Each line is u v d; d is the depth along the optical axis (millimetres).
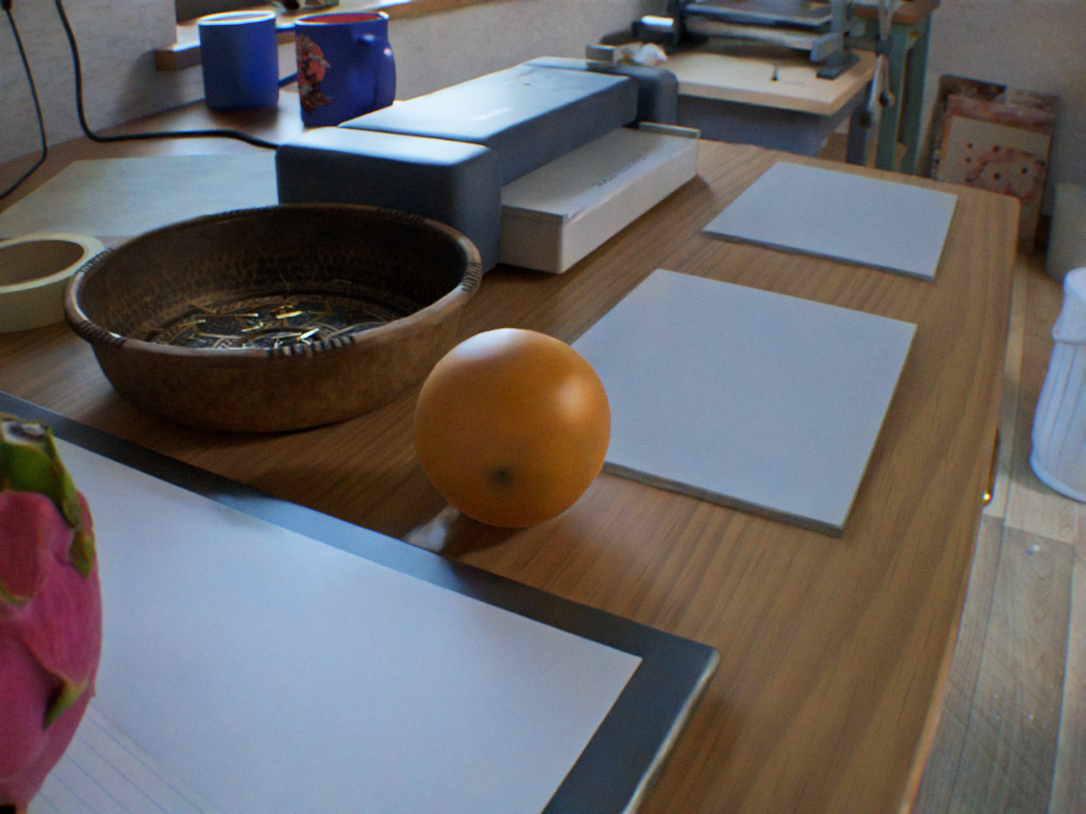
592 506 382
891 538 356
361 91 929
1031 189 3065
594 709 272
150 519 358
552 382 335
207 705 276
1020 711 1348
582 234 590
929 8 2705
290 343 504
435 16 1510
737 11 2065
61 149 924
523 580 344
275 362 394
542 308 549
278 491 396
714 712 286
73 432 415
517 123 609
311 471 409
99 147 920
